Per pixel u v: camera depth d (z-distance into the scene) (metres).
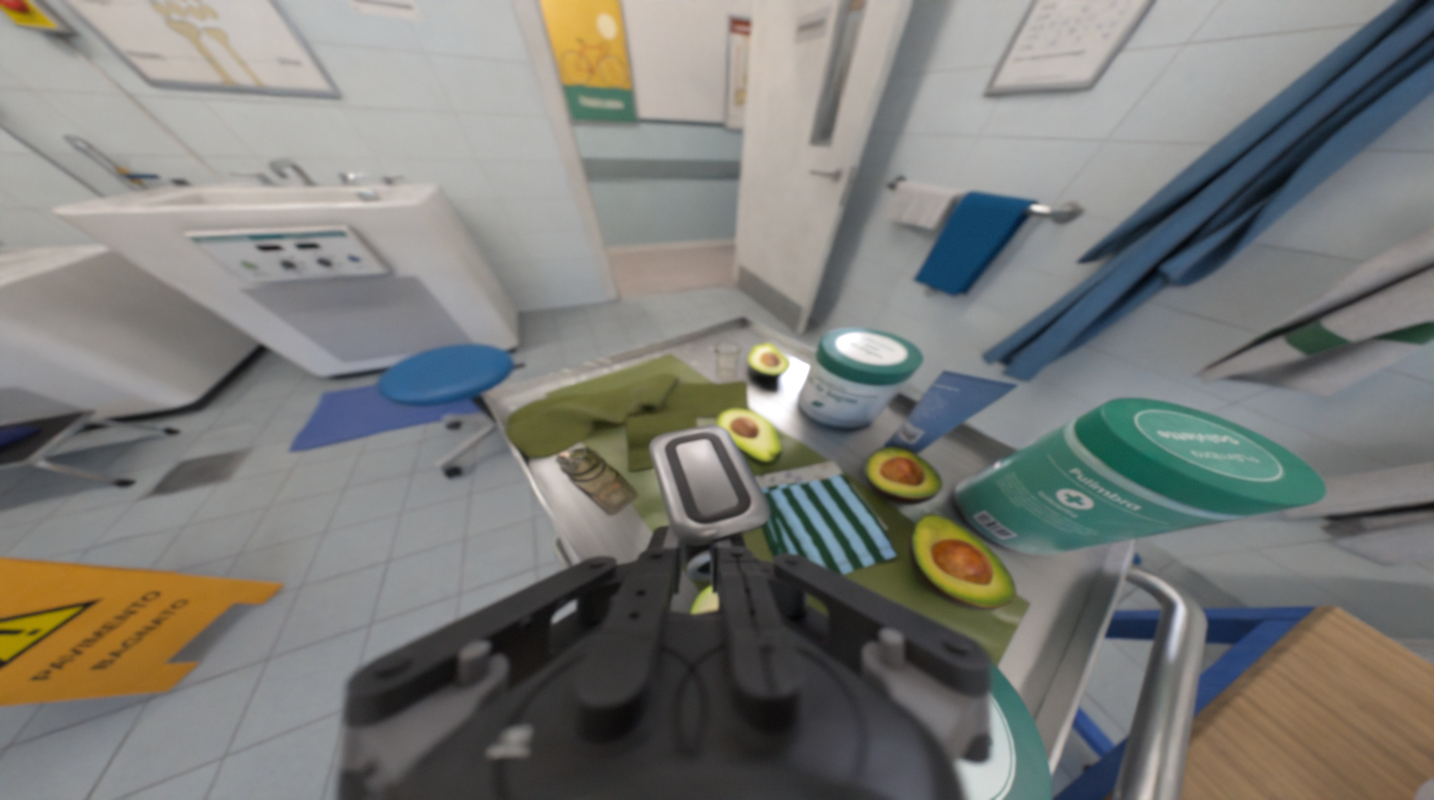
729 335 0.585
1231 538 0.933
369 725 0.056
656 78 2.436
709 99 2.647
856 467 0.363
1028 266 1.126
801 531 0.293
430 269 1.335
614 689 0.051
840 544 0.286
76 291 1.155
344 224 1.135
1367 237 0.639
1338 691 0.307
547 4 1.997
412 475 1.190
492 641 0.071
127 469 1.165
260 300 1.217
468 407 1.472
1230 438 0.198
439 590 0.904
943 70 1.144
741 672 0.055
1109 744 0.636
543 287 2.170
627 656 0.058
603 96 2.407
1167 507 0.190
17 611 0.597
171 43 1.075
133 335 1.254
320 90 1.247
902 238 1.501
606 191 2.901
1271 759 0.270
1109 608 0.244
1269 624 0.381
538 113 1.513
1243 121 0.659
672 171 2.949
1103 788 0.269
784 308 2.147
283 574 0.921
